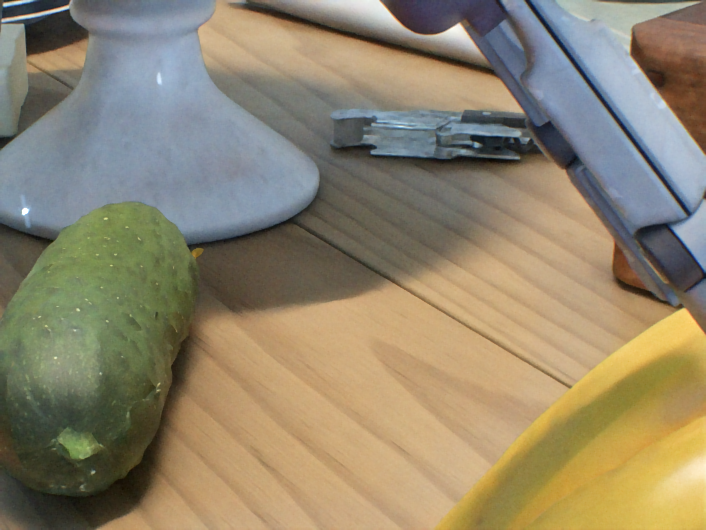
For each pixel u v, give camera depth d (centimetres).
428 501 47.5
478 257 62.9
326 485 48.4
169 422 51.9
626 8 92.8
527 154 72.7
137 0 65.2
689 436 34.0
